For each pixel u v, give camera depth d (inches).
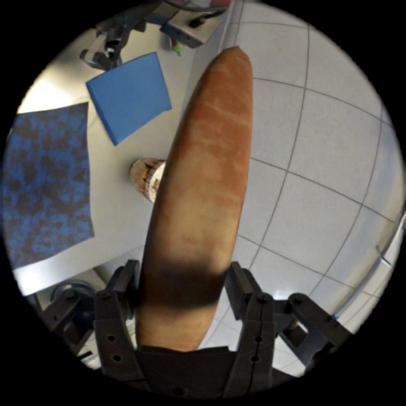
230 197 4.26
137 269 4.15
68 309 1.99
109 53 5.72
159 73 13.07
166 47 12.72
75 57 7.14
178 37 4.59
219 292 3.90
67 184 11.26
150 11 3.31
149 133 16.35
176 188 3.96
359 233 11.67
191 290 3.62
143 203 19.30
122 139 13.36
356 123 10.12
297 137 13.76
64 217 11.77
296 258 15.85
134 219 18.98
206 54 14.94
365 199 10.98
